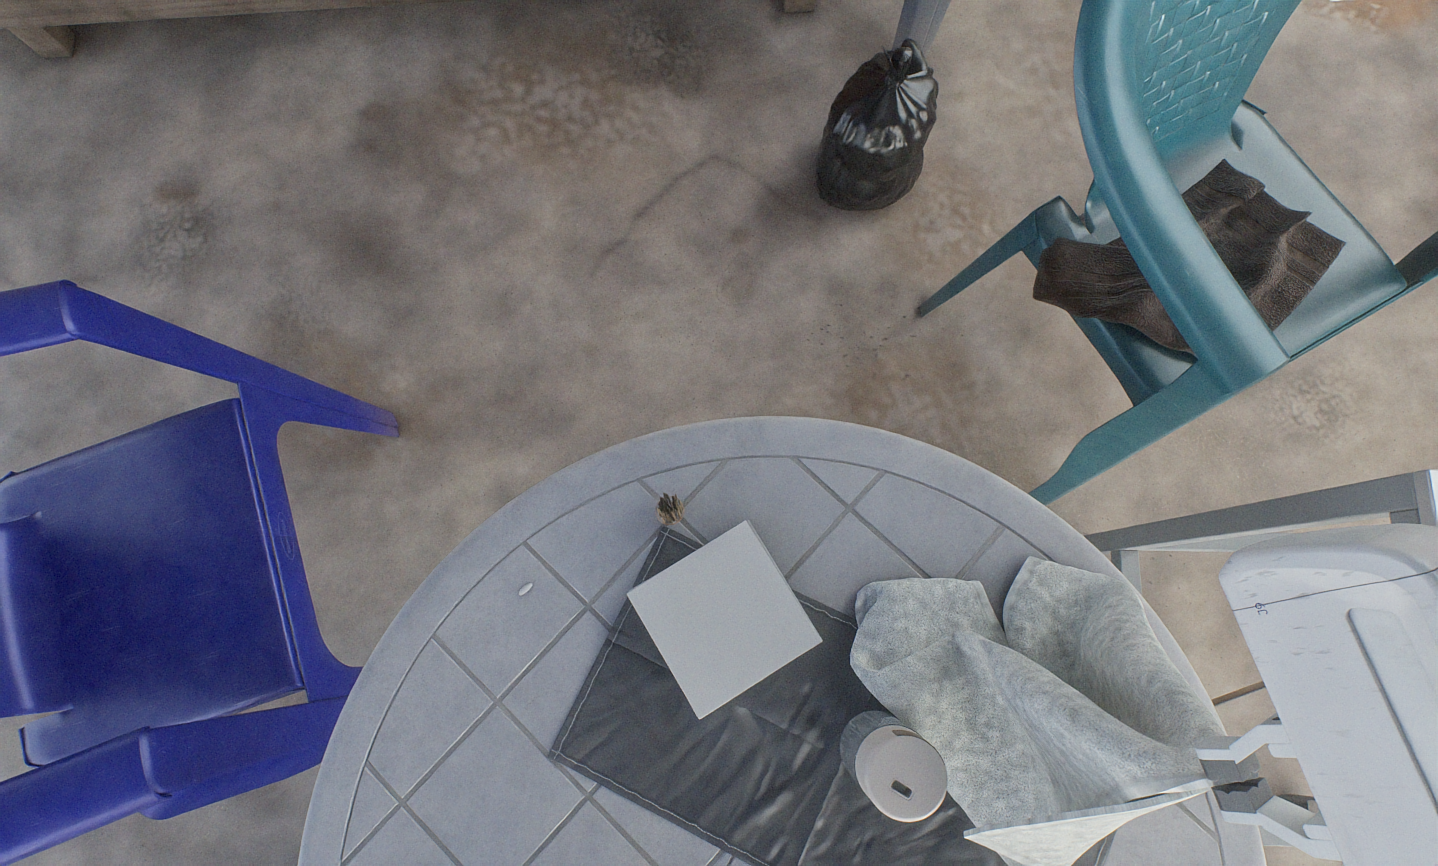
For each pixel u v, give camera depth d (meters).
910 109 1.215
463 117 1.531
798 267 1.458
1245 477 1.367
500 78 1.548
